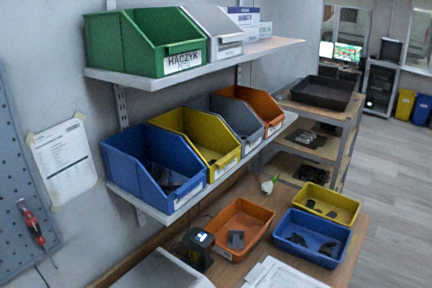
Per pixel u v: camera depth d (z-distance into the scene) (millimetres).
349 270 911
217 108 1021
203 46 536
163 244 1047
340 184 1780
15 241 541
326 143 1410
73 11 536
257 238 984
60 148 612
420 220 2274
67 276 715
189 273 814
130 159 628
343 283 863
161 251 904
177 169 774
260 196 1316
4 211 507
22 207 543
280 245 1005
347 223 1127
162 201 619
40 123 555
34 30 478
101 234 797
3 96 454
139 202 671
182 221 1119
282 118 1005
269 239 1073
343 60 4834
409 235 2123
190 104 946
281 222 1056
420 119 4244
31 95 519
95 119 679
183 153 732
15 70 472
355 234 1070
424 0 3684
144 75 494
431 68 4127
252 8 852
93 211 750
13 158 504
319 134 1503
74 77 595
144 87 478
